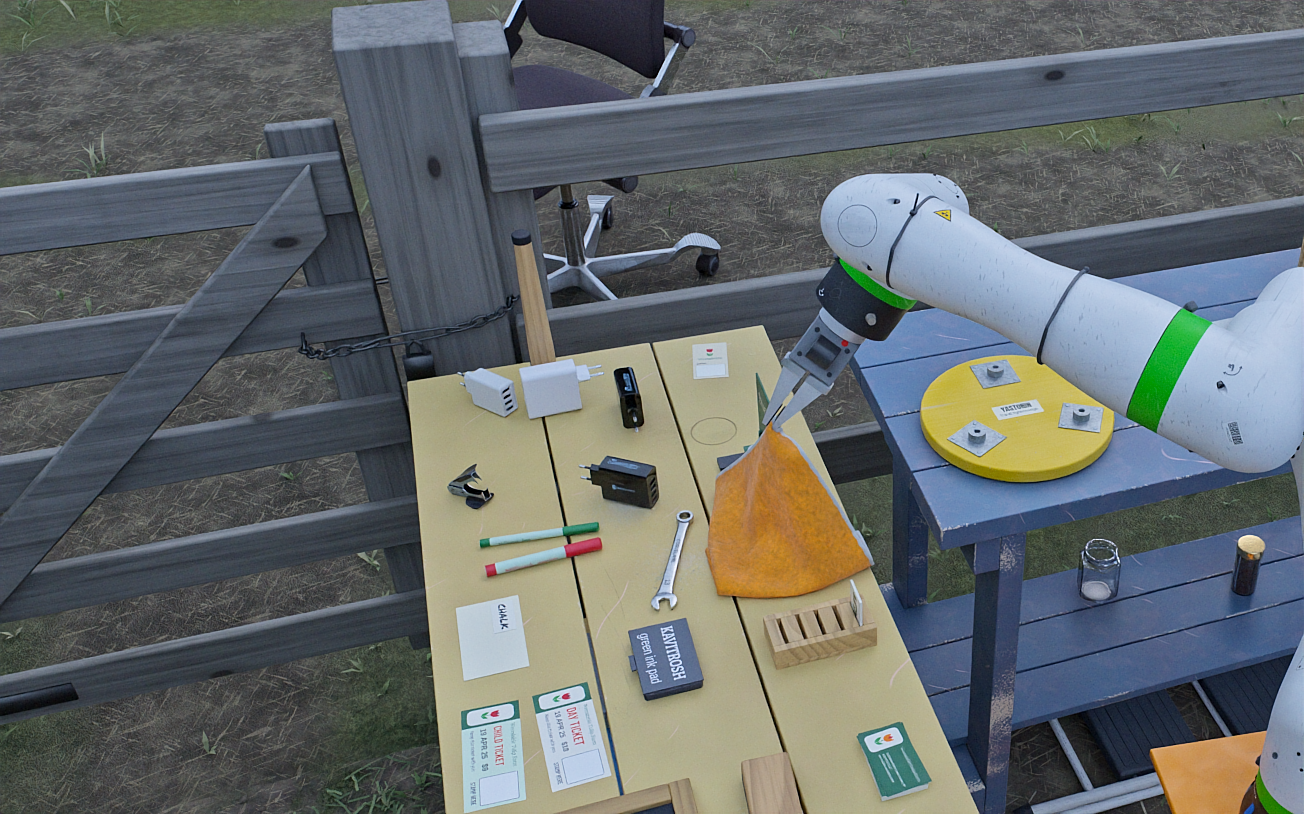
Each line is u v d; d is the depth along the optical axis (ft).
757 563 5.673
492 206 6.690
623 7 10.783
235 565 7.420
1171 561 8.719
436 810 7.805
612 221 12.974
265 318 6.717
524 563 5.637
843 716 5.147
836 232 4.733
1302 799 5.127
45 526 6.825
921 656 7.964
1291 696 5.062
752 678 5.268
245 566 7.446
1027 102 7.332
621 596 5.569
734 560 5.710
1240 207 8.376
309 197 6.397
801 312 7.554
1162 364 4.453
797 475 5.531
